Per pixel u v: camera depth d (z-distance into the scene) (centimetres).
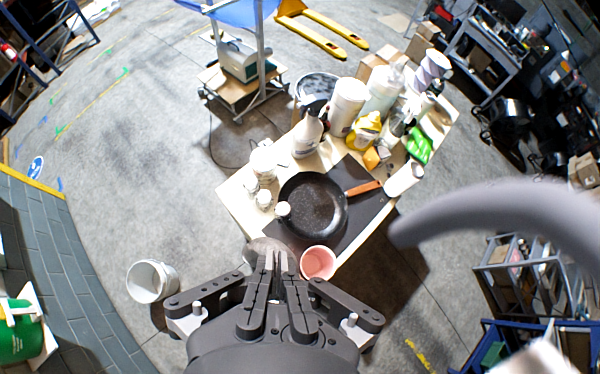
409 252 163.8
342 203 67.8
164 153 202.5
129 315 166.1
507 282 111.0
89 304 140.7
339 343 8.9
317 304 14.1
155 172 198.0
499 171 174.1
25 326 56.0
